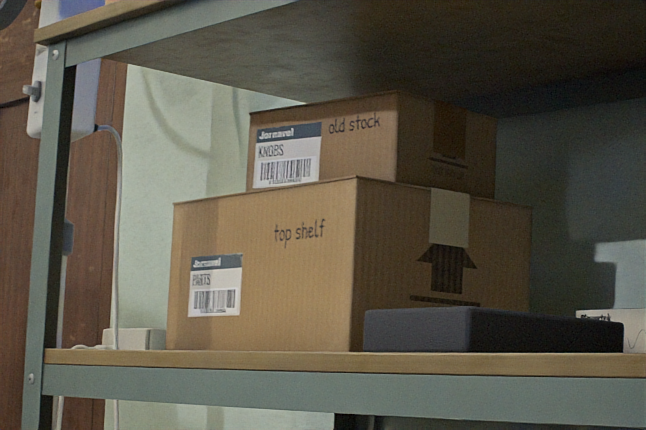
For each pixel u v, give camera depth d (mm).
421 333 1053
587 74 1475
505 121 1592
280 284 1316
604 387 880
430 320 1047
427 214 1291
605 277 1463
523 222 1367
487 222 1337
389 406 1024
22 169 2439
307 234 1291
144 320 2090
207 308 1404
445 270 1302
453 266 1308
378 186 1258
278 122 1413
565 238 1509
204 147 2022
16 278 2413
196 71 1556
